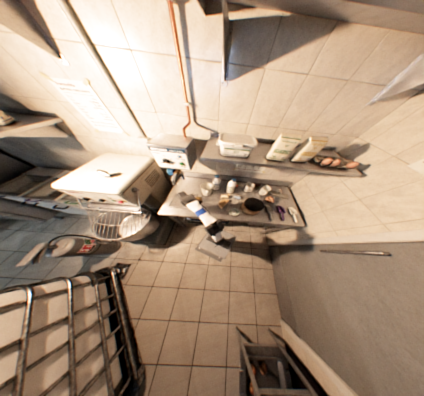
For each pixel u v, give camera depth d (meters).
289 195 1.182
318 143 0.520
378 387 0.486
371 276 0.560
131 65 0.496
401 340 0.450
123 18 0.392
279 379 0.799
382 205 0.561
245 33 0.402
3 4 0.356
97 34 0.427
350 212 0.690
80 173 0.732
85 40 0.430
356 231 0.646
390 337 0.476
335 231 0.757
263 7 0.351
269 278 1.347
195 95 0.578
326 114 0.615
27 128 0.622
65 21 0.406
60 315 0.696
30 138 0.917
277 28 0.389
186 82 0.534
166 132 0.782
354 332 0.587
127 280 1.216
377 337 0.510
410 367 0.422
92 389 0.625
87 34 0.428
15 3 0.374
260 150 0.700
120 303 1.028
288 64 0.461
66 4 0.376
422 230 0.436
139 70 0.509
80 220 1.604
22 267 1.208
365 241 0.595
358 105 0.569
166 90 0.568
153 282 1.226
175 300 1.147
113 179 0.724
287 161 0.637
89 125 0.774
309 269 0.903
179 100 0.603
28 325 0.564
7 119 0.599
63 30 0.424
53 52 0.465
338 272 0.702
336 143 0.768
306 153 0.569
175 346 0.959
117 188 0.680
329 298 0.728
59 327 0.664
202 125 0.719
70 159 1.131
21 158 1.173
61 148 0.997
